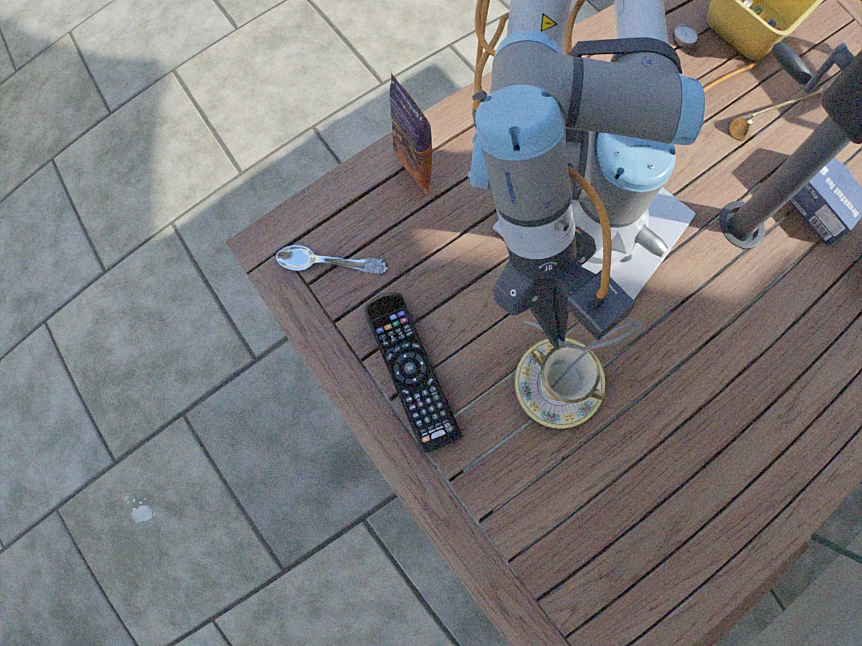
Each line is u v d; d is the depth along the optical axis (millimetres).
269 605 1461
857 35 976
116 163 1732
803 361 840
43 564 1475
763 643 1362
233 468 1537
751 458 811
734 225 876
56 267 1663
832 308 857
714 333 851
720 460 811
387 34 1812
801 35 971
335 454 1544
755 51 919
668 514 797
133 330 1618
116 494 1521
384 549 1498
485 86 938
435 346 851
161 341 1611
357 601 1464
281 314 862
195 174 1717
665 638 759
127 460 1541
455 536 795
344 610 1459
